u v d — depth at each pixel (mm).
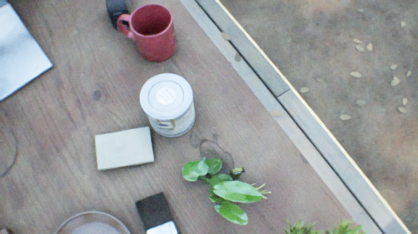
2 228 550
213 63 714
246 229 593
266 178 632
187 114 586
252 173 633
